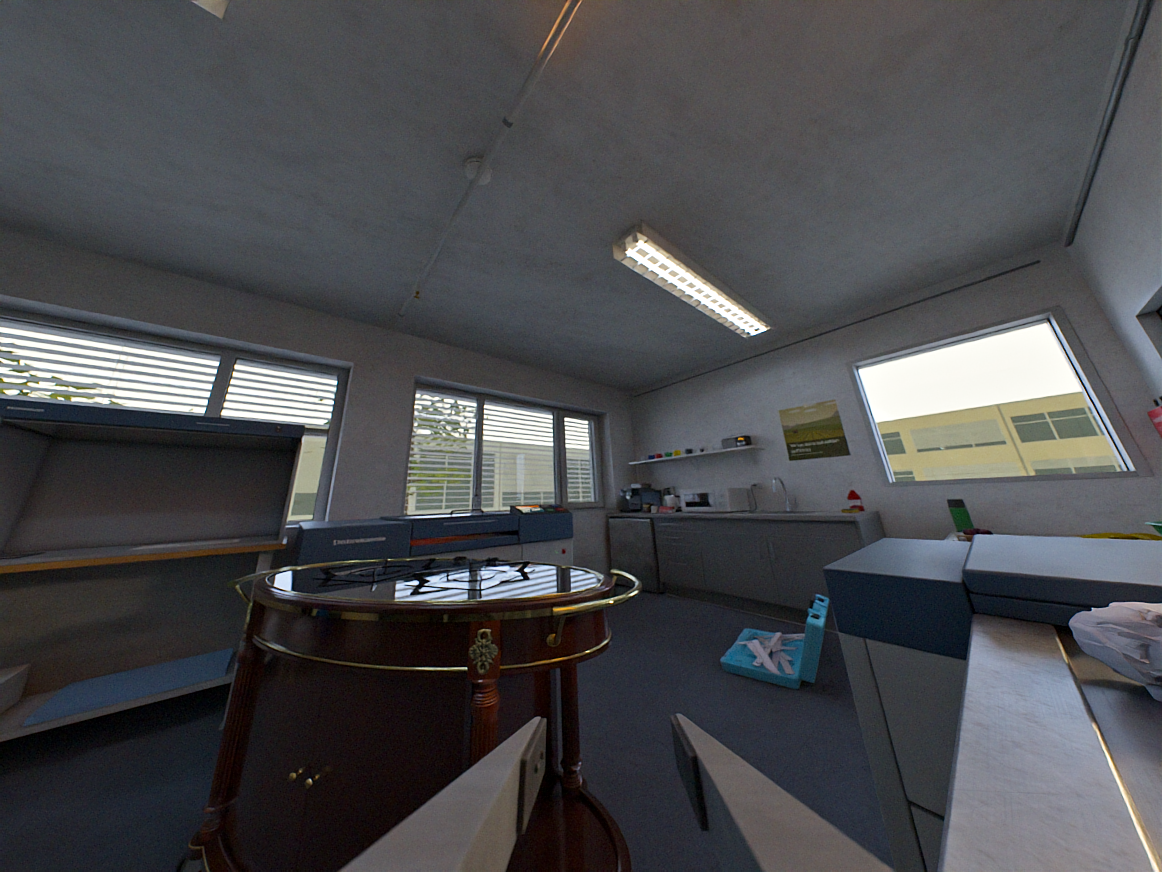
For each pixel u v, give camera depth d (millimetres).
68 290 1680
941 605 394
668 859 780
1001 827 136
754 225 1737
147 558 1278
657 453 3666
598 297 2308
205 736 1268
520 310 2431
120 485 1574
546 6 944
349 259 1877
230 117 1183
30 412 1201
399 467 2426
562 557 2015
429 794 594
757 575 2323
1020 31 1031
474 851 59
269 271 1949
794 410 2839
